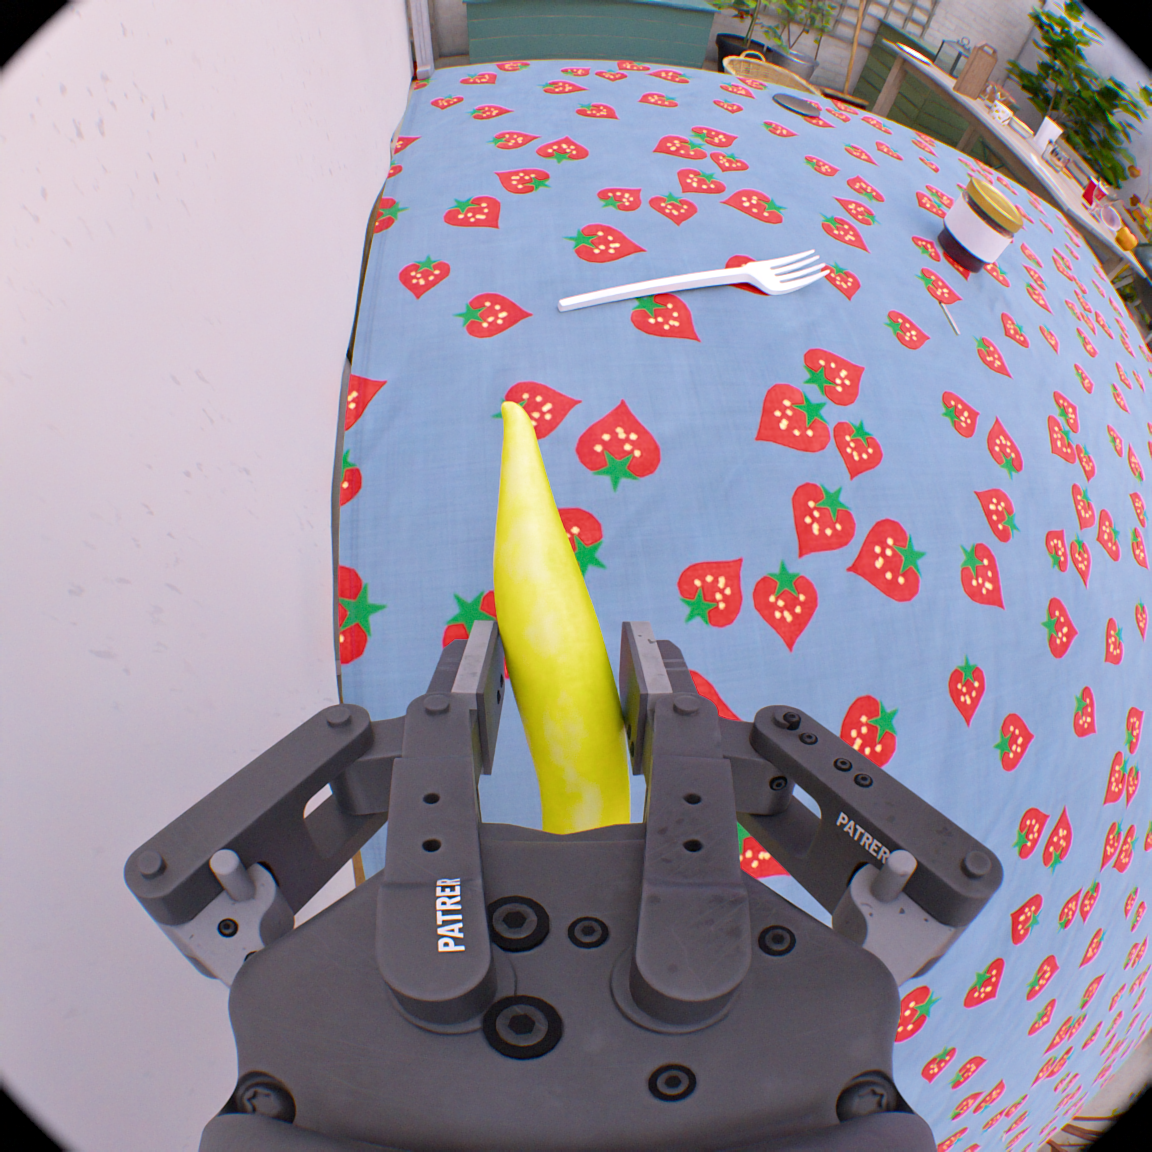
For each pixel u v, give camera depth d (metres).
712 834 0.063
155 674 0.121
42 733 0.068
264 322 0.199
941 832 0.062
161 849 0.055
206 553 0.159
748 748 0.095
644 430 0.319
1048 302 0.418
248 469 0.195
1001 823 0.266
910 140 0.495
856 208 0.406
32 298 0.059
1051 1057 0.182
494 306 0.338
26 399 0.066
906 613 0.300
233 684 0.167
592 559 0.298
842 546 0.308
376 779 0.092
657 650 0.124
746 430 0.323
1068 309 0.425
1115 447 0.367
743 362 0.337
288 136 0.176
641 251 0.360
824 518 0.312
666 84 0.458
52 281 0.064
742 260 0.365
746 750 0.095
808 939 0.051
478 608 0.288
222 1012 0.096
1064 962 0.226
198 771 0.132
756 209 0.386
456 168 0.383
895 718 0.283
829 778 0.078
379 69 0.307
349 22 0.191
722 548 0.303
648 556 0.300
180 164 0.101
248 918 0.055
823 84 1.909
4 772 0.052
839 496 0.316
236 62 0.100
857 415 0.333
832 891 0.075
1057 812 0.267
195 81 0.083
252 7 0.084
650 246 0.362
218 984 0.102
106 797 0.086
